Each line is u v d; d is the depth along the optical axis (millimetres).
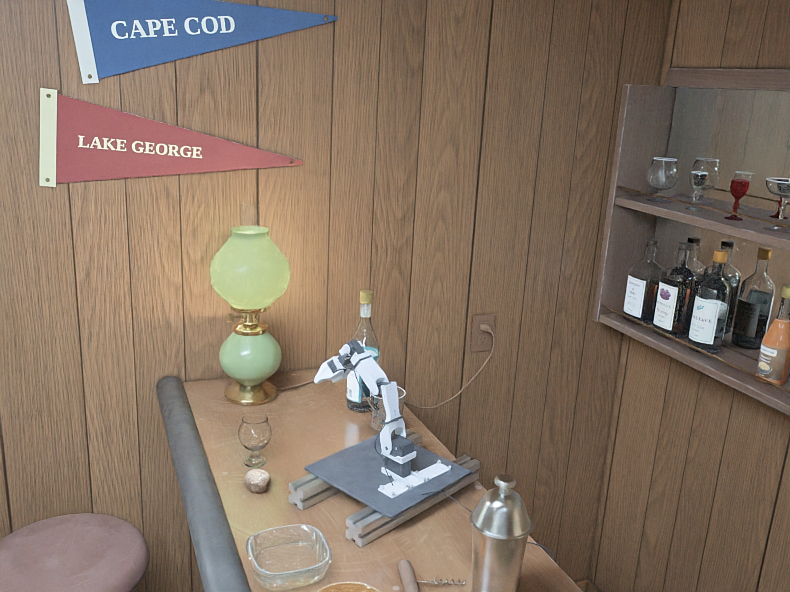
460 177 2028
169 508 1981
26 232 1663
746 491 1985
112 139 1671
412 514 1359
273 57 1756
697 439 2135
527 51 1997
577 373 2380
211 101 1731
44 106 1602
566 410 2407
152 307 1814
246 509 1362
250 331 1751
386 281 2033
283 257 1735
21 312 1706
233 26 1699
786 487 1868
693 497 2164
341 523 1335
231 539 1254
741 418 1984
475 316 2167
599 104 2128
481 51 1948
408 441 1397
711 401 2077
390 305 2058
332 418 1739
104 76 1630
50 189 1656
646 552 2369
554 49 2026
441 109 1951
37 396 1772
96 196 1696
